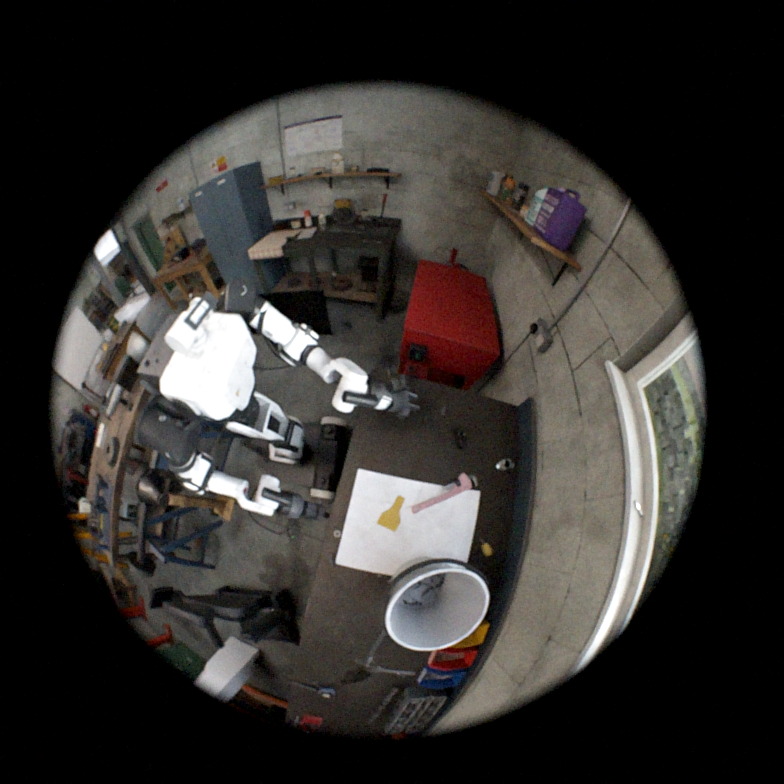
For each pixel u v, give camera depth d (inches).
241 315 19.79
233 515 54.86
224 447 63.71
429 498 27.93
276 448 39.03
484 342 39.72
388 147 33.34
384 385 25.13
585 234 13.39
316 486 53.22
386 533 25.91
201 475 19.83
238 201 42.28
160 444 11.09
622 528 8.10
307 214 59.75
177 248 63.76
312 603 20.99
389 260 79.38
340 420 62.00
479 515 26.89
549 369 27.72
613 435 13.03
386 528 26.19
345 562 24.03
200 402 14.27
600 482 13.47
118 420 30.36
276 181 43.17
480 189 38.85
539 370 30.76
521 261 36.97
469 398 34.27
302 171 43.46
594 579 8.29
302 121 19.68
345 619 20.20
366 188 51.44
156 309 101.96
